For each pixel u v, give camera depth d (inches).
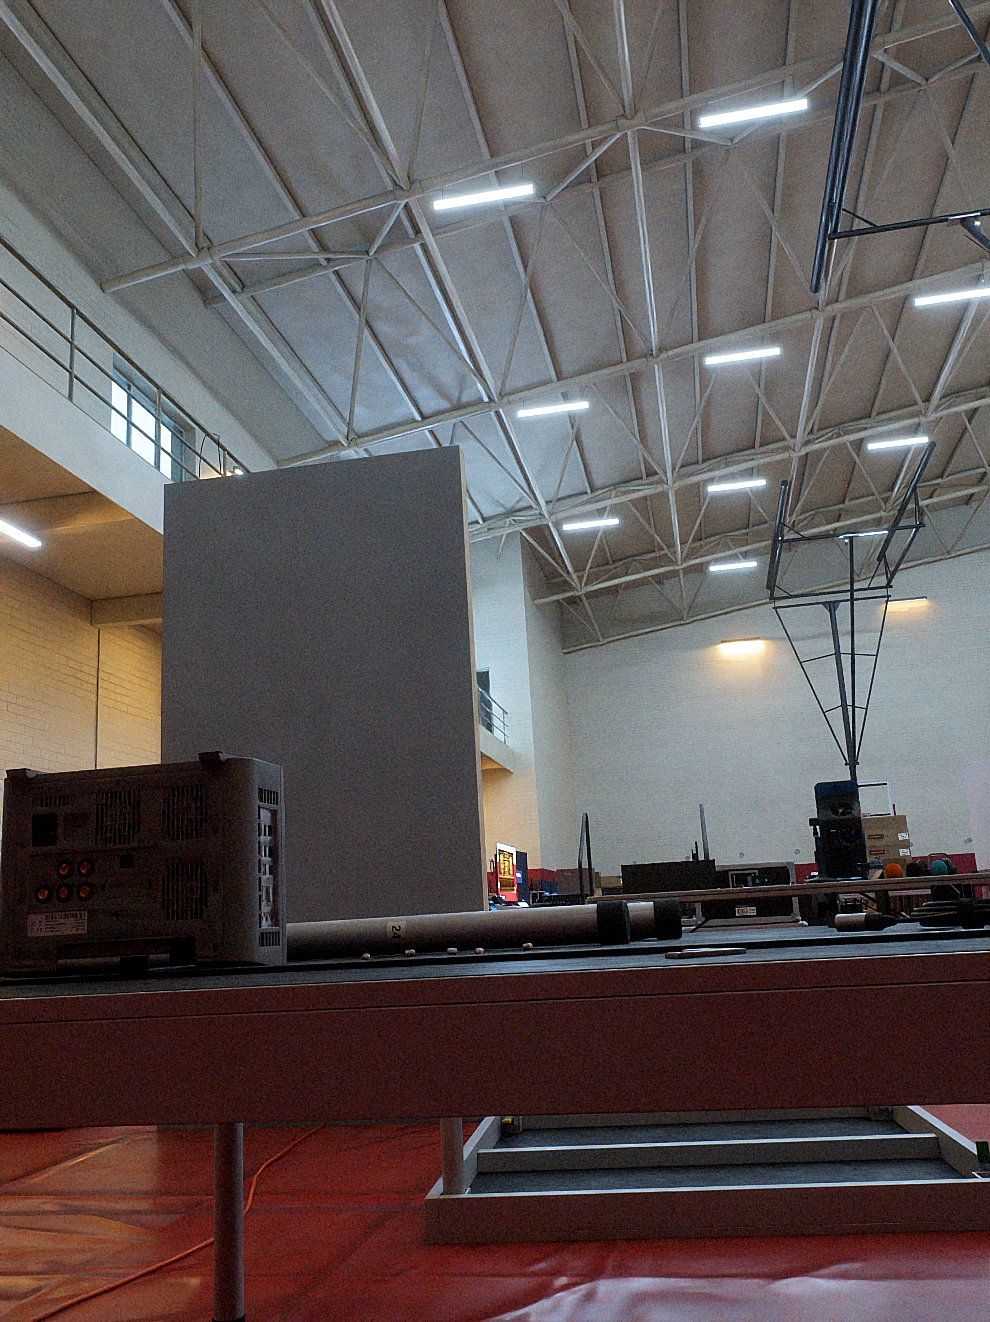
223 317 719.13
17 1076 31.58
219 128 565.48
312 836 161.16
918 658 1383.09
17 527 394.88
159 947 48.40
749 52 589.30
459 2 521.29
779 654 1416.94
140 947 48.56
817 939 36.83
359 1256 90.01
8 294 484.39
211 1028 30.79
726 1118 134.86
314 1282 83.94
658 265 762.62
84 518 399.74
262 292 702.28
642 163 657.47
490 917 56.22
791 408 1030.10
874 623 1402.24
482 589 1170.22
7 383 324.70
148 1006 31.26
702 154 649.00
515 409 921.86
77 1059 31.34
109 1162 135.12
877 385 1019.97
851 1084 27.41
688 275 782.01
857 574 1398.26
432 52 546.40
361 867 158.81
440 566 166.08
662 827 1400.09
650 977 28.84
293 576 170.36
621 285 776.99
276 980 33.52
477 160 626.45
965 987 27.37
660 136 638.10
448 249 698.64
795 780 1380.97
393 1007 29.97
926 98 653.16
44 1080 31.40
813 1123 130.83
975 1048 27.05
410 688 163.00
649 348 747.87
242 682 168.31
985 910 44.93
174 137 565.17
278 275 689.16
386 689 163.67
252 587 171.30
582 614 1477.58
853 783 199.71
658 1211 90.67
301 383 693.61
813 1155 111.29
